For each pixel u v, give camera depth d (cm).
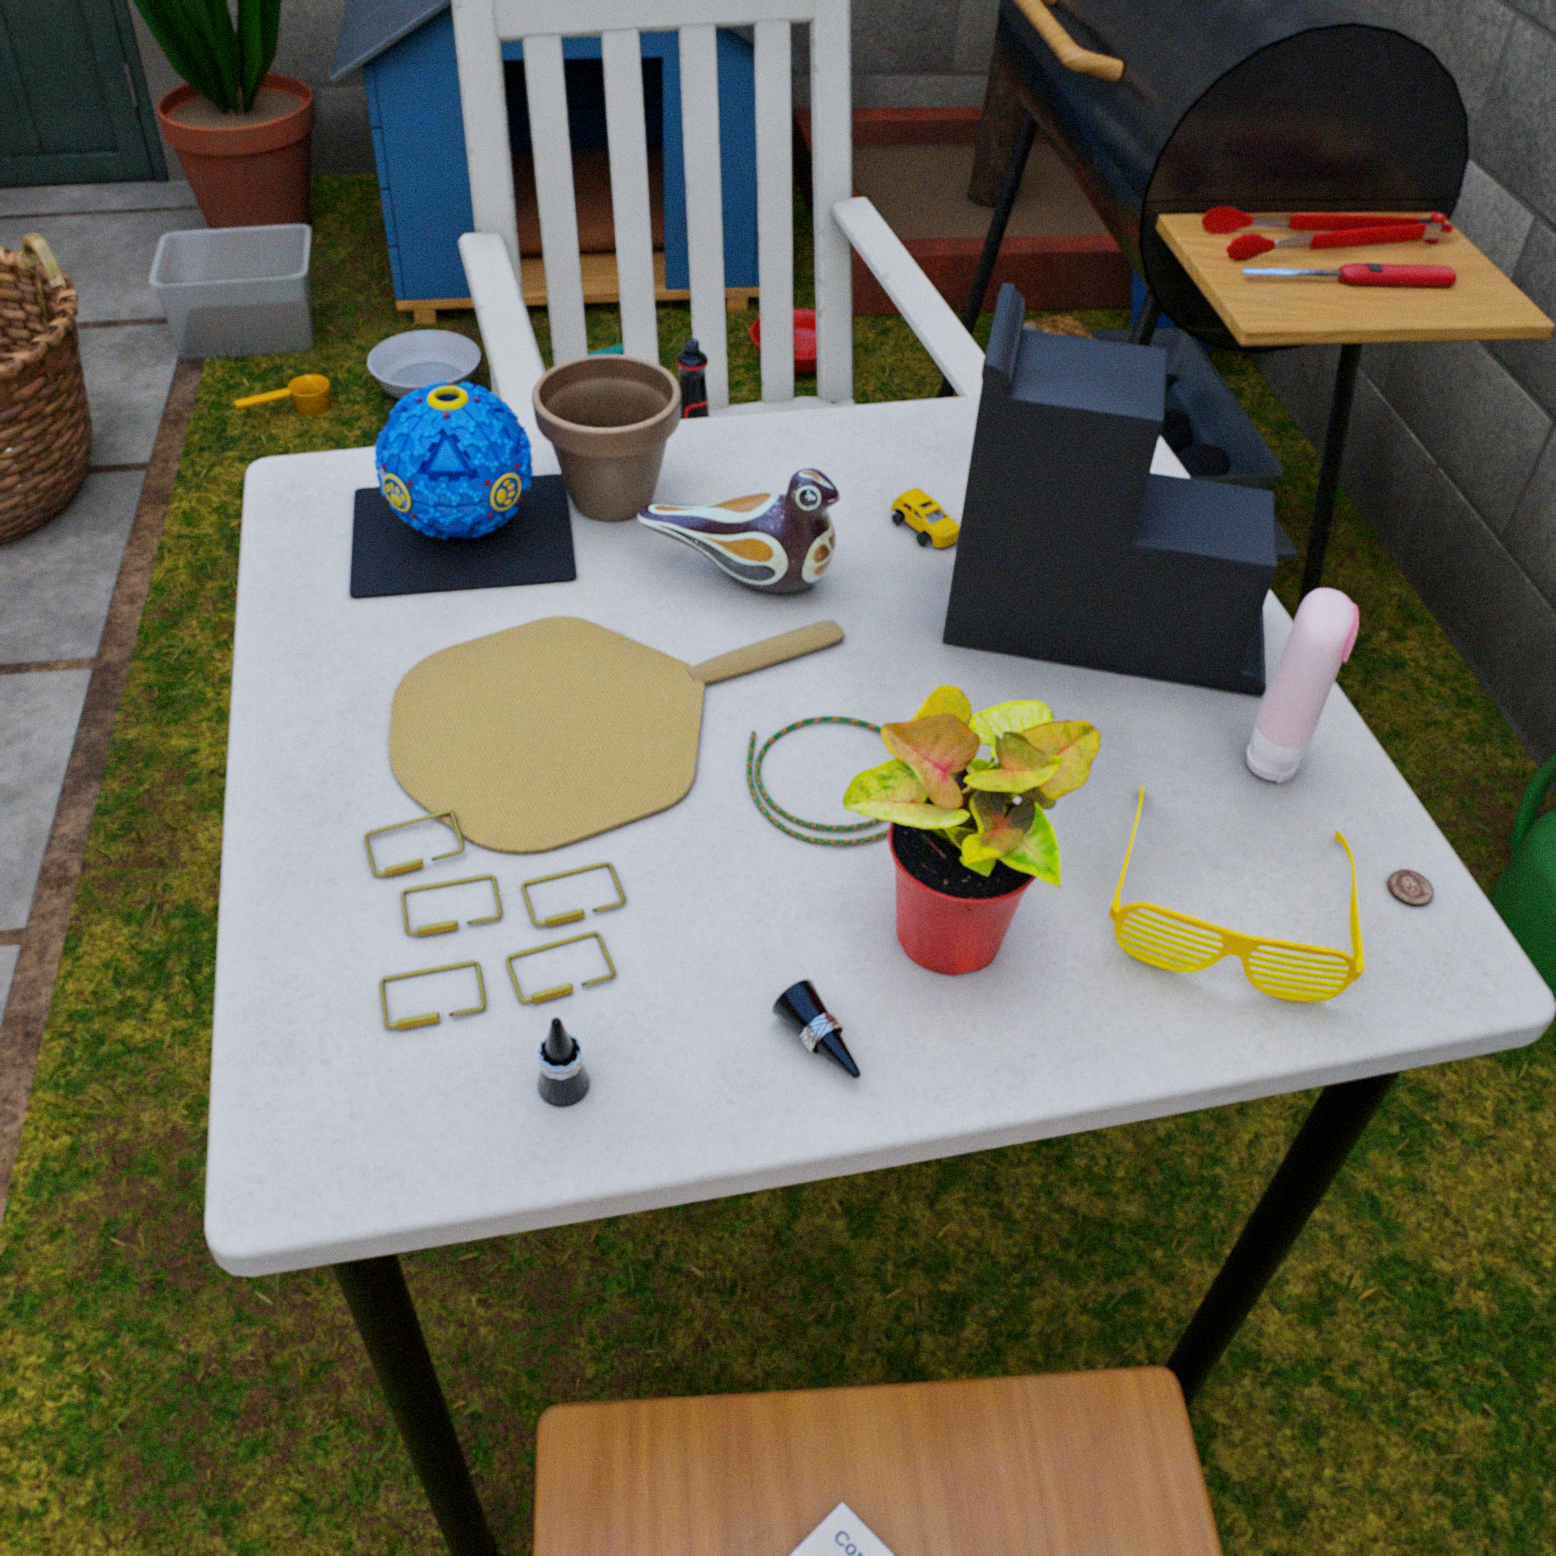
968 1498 91.4
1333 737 102.3
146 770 194.1
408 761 96.4
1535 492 200.7
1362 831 96.1
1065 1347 144.3
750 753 98.3
